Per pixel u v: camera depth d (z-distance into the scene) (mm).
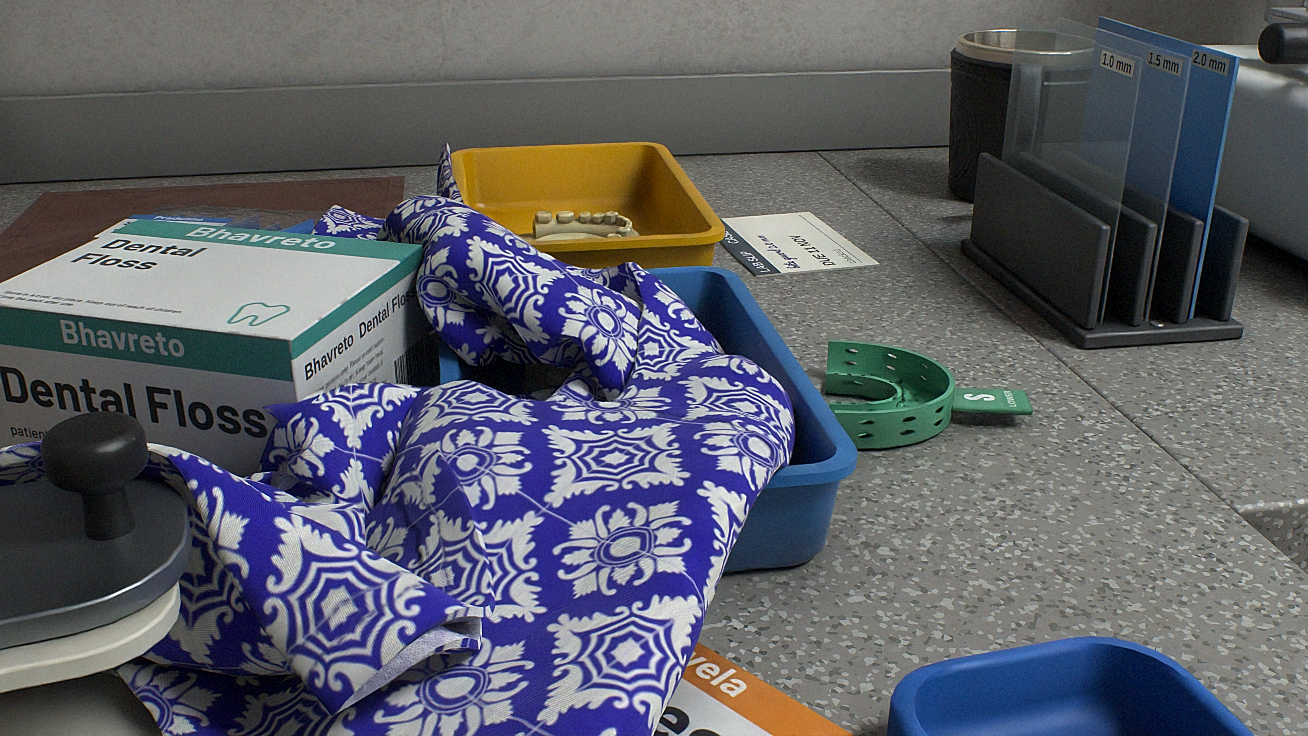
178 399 416
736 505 351
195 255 469
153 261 463
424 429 392
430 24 864
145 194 821
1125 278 591
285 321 407
